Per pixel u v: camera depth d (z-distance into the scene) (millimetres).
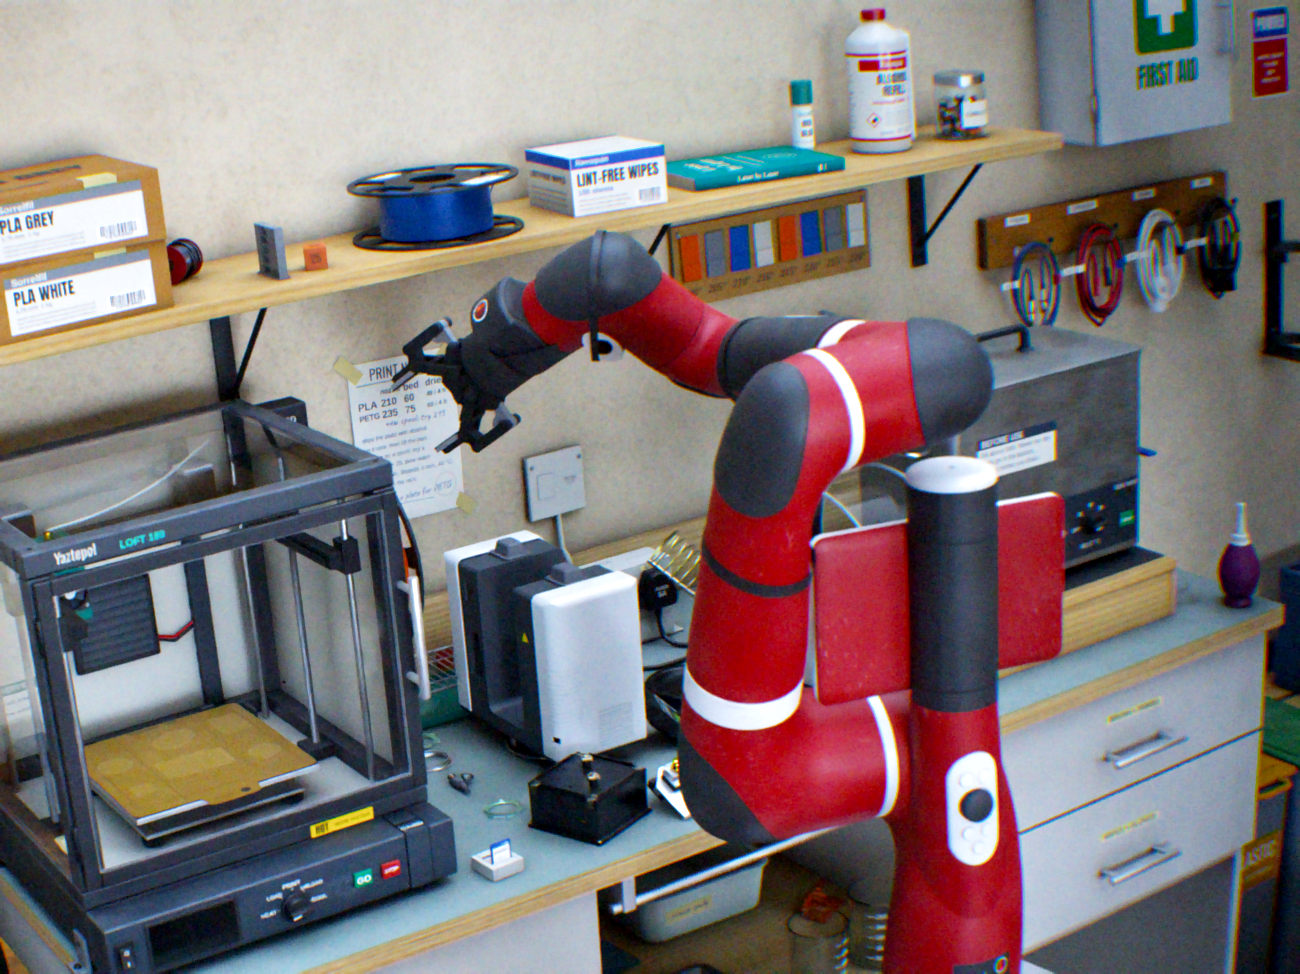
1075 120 2880
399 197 2367
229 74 2391
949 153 2606
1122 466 2497
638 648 2305
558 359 2108
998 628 1871
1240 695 2569
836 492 2925
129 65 2336
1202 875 2753
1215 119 2940
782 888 2725
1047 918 2508
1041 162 2967
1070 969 3060
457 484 2670
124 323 2178
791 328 1887
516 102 2562
